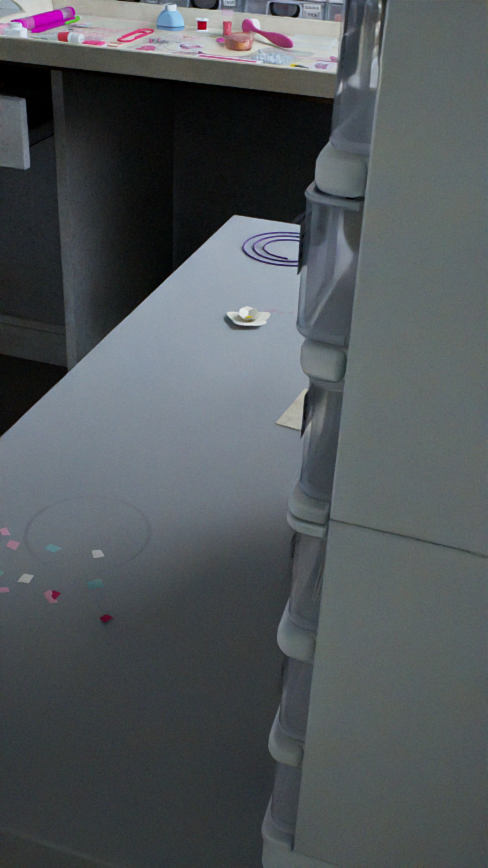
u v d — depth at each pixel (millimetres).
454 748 263
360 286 207
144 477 506
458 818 275
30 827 329
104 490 495
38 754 355
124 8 1467
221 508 486
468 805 272
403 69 183
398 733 267
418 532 233
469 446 217
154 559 450
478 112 182
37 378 2063
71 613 418
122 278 1686
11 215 1982
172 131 1766
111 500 488
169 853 323
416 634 248
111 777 348
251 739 364
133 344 632
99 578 438
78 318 1553
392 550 238
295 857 308
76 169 1445
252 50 1308
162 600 427
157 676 389
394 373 214
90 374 596
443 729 261
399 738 268
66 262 1495
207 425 552
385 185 195
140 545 458
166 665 394
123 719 370
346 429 225
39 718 369
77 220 1481
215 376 600
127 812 336
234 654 401
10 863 337
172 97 1734
